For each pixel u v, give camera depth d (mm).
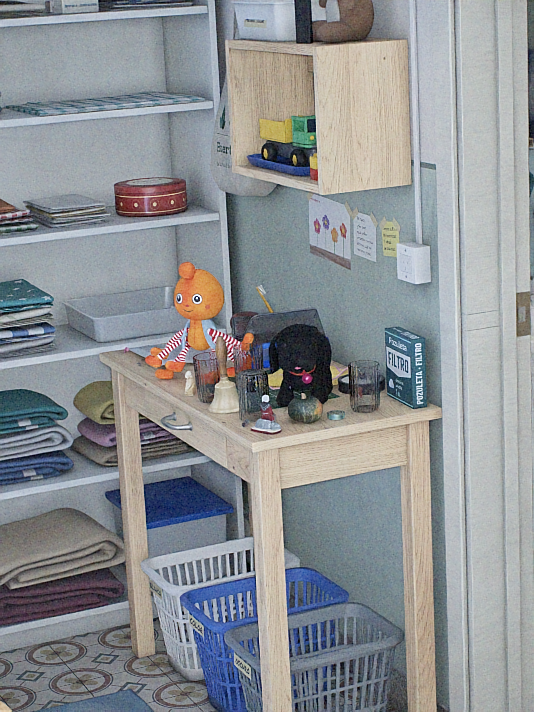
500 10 3256
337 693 3661
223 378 3564
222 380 3566
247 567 4659
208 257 4473
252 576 4093
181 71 4454
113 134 4533
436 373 3530
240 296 4431
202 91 4343
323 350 3617
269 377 3739
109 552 4445
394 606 3872
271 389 3717
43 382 4591
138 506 4204
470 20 3246
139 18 4499
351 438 3475
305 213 3996
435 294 3485
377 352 3762
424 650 3645
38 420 4317
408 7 3413
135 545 4223
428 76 3381
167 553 4257
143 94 4413
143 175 4594
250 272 4347
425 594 3616
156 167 4605
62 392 4621
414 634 3631
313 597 4286
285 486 3431
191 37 4357
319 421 3460
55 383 4607
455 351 3413
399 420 3474
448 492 3526
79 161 4508
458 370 3419
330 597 4009
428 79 3383
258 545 3441
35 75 4409
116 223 4270
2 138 4405
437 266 3460
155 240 4647
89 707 4017
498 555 3534
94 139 4513
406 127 3473
